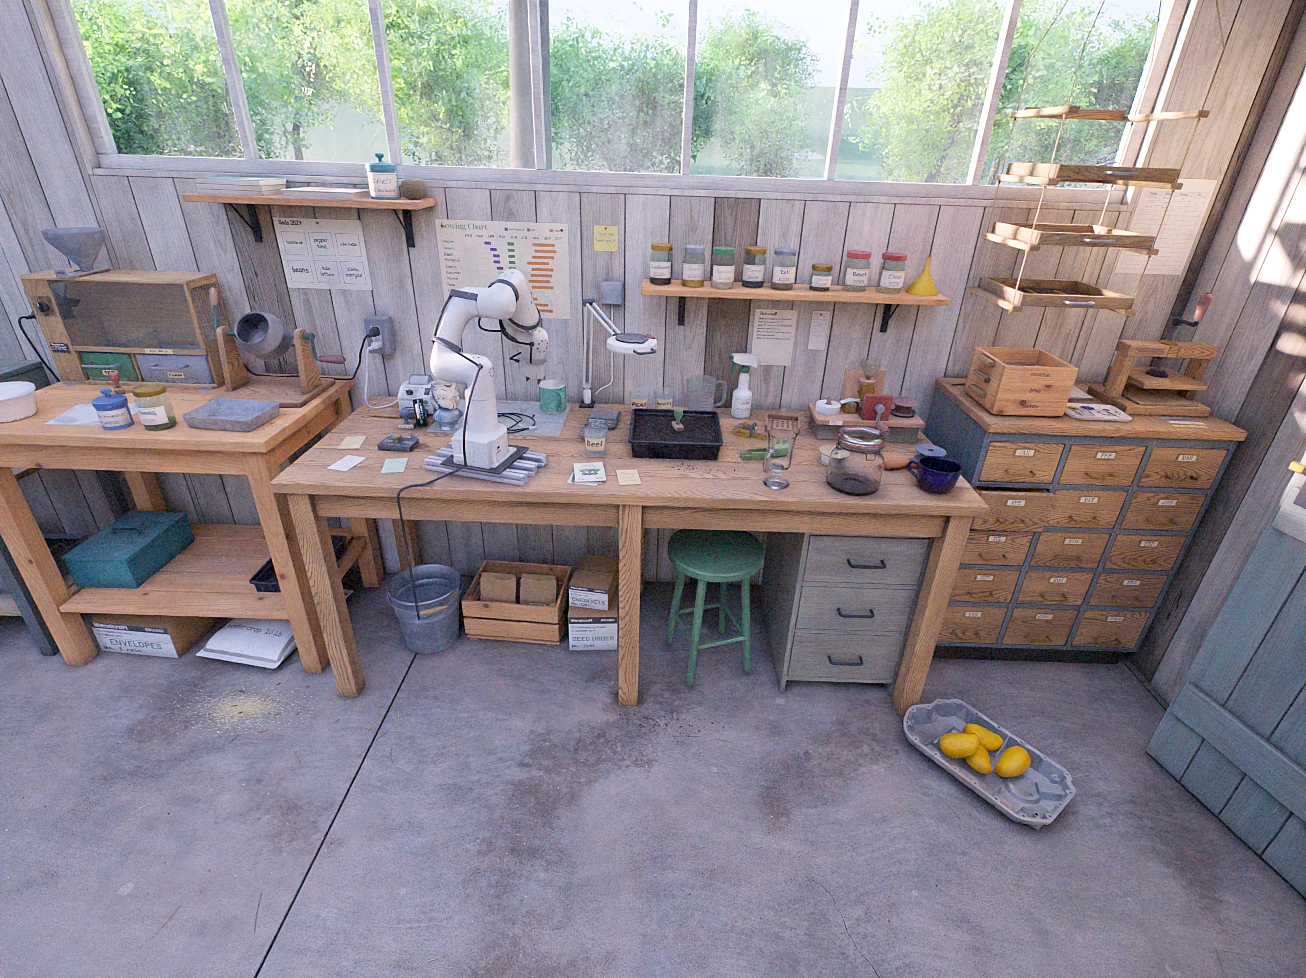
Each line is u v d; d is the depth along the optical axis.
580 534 2.592
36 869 1.571
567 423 2.140
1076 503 2.004
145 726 1.958
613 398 2.328
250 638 2.214
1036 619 2.211
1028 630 2.233
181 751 1.883
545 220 2.057
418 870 1.599
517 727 2.000
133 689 2.086
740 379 2.180
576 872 1.607
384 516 1.798
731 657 2.306
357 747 1.915
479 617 2.438
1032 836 1.731
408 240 2.084
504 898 1.546
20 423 1.825
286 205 2.046
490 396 1.716
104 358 2.085
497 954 1.439
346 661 2.017
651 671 2.232
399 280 2.147
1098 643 2.226
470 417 1.732
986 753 1.885
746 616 2.126
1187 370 2.025
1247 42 1.822
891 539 1.884
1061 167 1.645
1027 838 1.726
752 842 1.691
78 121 1.952
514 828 1.705
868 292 2.046
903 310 2.173
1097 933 1.518
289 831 1.678
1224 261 2.017
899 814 1.777
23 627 2.327
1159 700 2.187
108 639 2.207
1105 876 1.641
